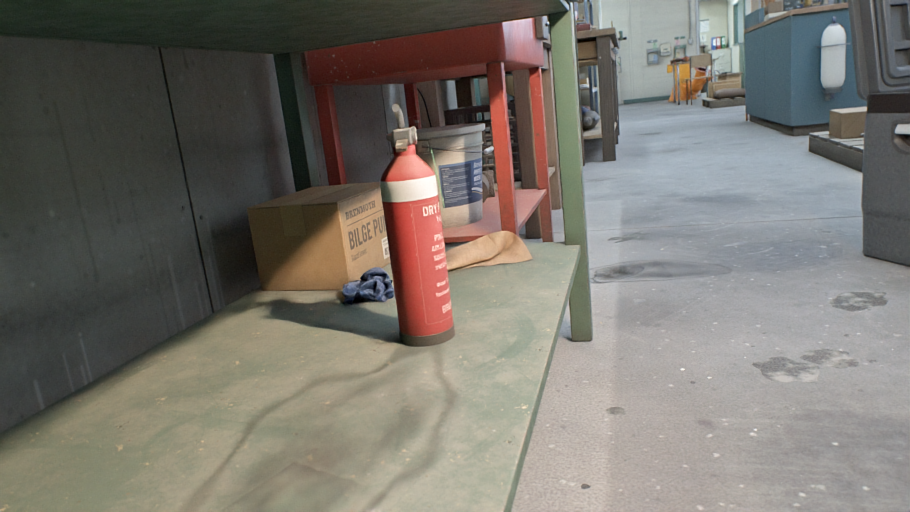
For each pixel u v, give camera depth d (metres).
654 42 14.453
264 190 1.508
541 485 0.933
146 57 1.154
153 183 1.158
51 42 0.963
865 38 1.718
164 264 1.177
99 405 0.835
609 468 0.955
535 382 0.757
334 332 1.011
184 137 1.245
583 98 8.129
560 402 1.173
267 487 0.603
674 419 1.069
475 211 1.783
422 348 0.903
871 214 1.751
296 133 1.491
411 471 0.603
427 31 1.347
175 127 1.225
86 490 0.634
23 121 0.913
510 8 1.133
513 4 1.086
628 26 14.504
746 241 2.099
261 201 1.494
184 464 0.663
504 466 0.594
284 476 0.618
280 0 0.801
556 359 1.361
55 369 0.946
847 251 1.869
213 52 1.343
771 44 5.325
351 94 2.005
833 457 0.917
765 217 2.399
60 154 0.970
